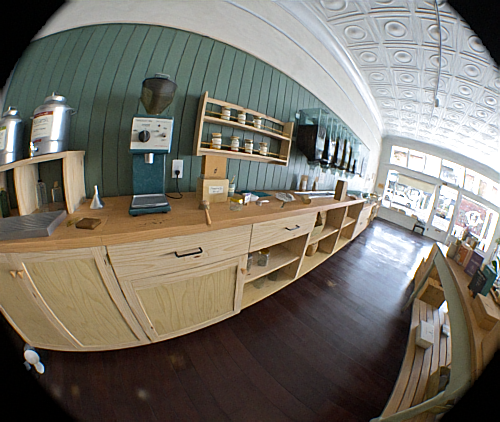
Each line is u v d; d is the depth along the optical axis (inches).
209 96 34.01
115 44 12.62
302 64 49.27
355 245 100.71
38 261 6.49
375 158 167.03
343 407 12.17
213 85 33.29
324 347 31.91
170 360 23.16
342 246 88.96
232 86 36.44
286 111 51.30
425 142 122.21
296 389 20.01
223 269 31.04
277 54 41.04
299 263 54.50
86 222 14.03
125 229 16.83
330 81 64.11
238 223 27.78
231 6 22.88
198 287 28.30
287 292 55.34
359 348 29.15
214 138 36.68
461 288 9.63
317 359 28.24
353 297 52.14
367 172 150.84
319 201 52.84
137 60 18.84
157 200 25.79
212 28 25.25
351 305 47.92
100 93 17.00
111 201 24.72
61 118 9.90
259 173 53.06
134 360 18.69
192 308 28.89
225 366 25.60
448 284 15.74
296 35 41.22
